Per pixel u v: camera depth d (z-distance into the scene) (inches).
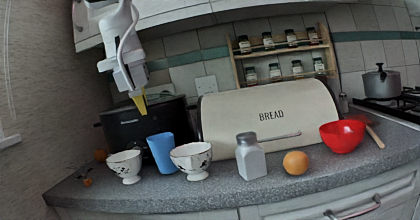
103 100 36.31
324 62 35.13
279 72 34.47
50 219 17.68
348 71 35.00
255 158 16.72
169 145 20.45
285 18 34.24
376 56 33.81
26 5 17.29
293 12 32.74
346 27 33.42
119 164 18.49
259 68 36.30
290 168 15.42
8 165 14.29
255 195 15.45
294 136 19.82
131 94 16.70
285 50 32.94
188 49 36.54
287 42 32.74
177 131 24.86
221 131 22.26
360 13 32.46
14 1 14.89
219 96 25.68
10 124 15.73
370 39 33.29
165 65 37.35
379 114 24.76
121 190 18.37
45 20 21.66
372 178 15.10
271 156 20.92
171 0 23.47
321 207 16.14
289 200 15.92
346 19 33.09
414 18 30.65
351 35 33.61
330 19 33.45
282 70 36.05
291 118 21.55
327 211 15.73
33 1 18.46
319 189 15.03
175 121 24.72
